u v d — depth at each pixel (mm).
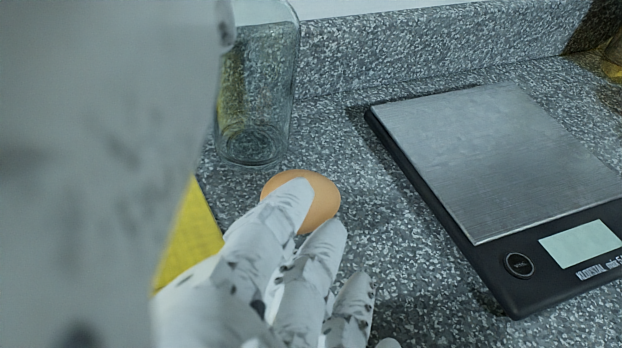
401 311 298
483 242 321
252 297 97
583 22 517
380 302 301
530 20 480
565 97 486
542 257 321
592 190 366
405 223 347
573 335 300
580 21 513
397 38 425
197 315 64
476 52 482
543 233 336
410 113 406
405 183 375
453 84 478
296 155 382
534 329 300
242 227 118
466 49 472
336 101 437
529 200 351
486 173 366
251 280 96
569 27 513
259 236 114
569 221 347
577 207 352
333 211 316
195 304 68
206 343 56
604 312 315
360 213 349
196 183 346
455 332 292
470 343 289
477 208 339
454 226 332
